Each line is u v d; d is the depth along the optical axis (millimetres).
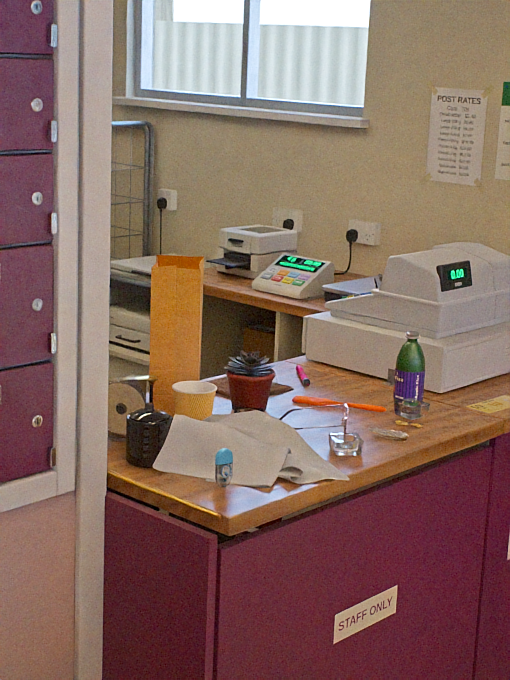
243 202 4617
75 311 2083
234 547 2100
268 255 4101
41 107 1959
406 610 2550
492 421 2641
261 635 2203
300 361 3071
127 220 5072
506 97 3803
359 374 2973
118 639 2250
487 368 2945
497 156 3854
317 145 4336
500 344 2969
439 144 3992
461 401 2781
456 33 3892
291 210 4419
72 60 1980
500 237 3891
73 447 2138
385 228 4189
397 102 4081
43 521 2142
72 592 2225
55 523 2163
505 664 2920
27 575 2138
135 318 4452
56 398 2094
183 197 4830
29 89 1938
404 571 2516
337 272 4300
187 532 2079
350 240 4223
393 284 2900
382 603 2477
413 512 2499
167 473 2239
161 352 2526
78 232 2072
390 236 4180
